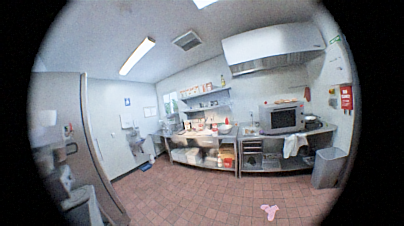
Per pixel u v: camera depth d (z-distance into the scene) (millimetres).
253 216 626
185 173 1836
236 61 1114
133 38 917
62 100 367
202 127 2036
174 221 754
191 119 2466
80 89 520
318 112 859
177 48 1430
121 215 557
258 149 1305
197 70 2201
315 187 476
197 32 1104
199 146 2455
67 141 359
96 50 793
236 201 927
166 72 2371
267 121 1026
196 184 1454
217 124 1968
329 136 594
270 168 1070
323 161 465
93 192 374
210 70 2035
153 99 2943
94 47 727
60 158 239
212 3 632
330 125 555
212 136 1502
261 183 1079
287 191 719
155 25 830
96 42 676
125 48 1041
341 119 390
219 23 944
